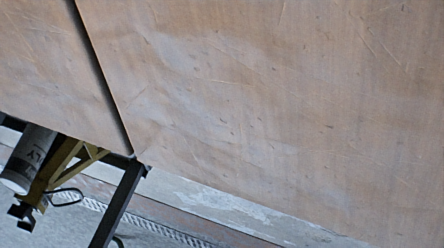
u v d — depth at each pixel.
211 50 0.403
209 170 0.526
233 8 0.366
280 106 0.423
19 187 1.751
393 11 0.325
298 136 0.443
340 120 0.412
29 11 0.440
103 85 0.487
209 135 0.484
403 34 0.335
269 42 0.378
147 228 3.762
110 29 0.424
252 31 0.376
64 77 0.493
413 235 0.492
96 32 0.432
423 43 0.335
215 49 0.401
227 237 3.437
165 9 0.388
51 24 0.443
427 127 0.387
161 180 3.192
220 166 0.515
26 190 1.753
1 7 0.449
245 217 3.181
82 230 4.198
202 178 0.542
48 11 0.432
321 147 0.443
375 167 0.439
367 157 0.433
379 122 0.399
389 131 0.403
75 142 1.972
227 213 3.218
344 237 2.978
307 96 0.405
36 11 0.437
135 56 0.438
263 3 0.354
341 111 0.405
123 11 0.404
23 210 1.939
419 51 0.341
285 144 0.457
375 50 0.352
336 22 0.346
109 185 3.455
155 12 0.394
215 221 3.343
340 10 0.338
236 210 3.156
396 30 0.335
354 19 0.339
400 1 0.319
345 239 2.990
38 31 0.456
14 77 0.521
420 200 0.451
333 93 0.394
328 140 0.434
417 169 0.424
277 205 0.532
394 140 0.408
